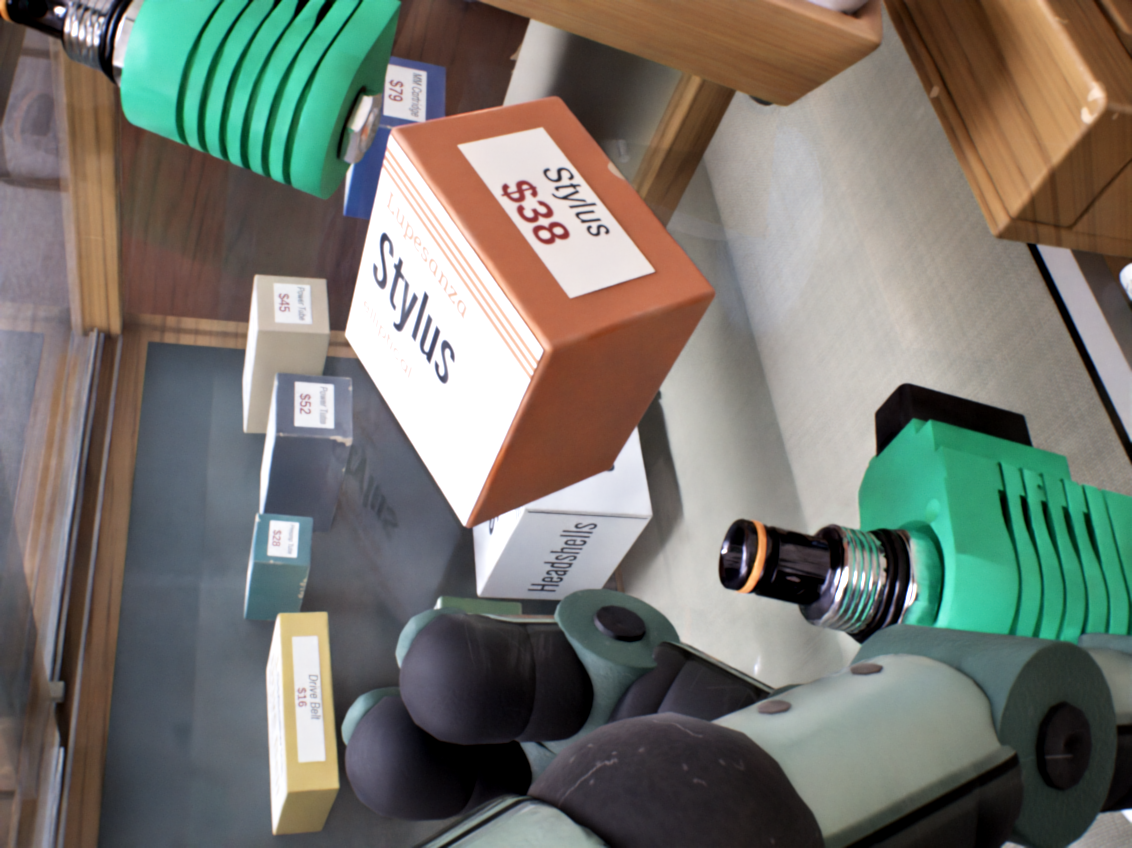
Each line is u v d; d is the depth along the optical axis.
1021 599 0.192
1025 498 0.206
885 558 0.197
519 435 0.183
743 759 0.061
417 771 0.101
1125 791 0.081
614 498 0.743
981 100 0.317
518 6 0.298
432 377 0.197
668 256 0.183
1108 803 0.081
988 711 0.071
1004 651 0.075
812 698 0.070
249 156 0.226
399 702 0.105
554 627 0.100
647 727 0.063
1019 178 0.300
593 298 0.172
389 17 0.231
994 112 0.312
